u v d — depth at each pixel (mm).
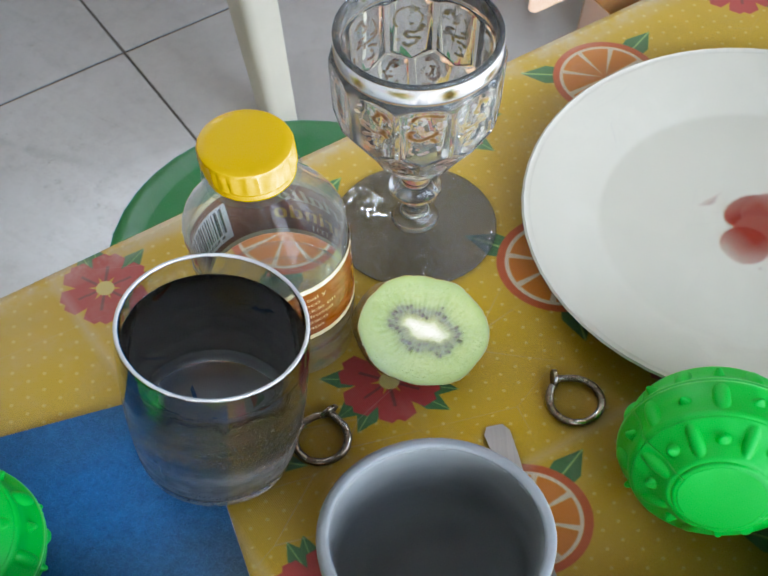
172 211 902
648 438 427
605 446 487
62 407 500
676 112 566
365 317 471
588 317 496
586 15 1501
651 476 428
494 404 498
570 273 512
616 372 504
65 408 500
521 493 400
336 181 558
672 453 418
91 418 494
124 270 535
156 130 1487
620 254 528
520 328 516
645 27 605
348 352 512
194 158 926
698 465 413
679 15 609
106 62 1547
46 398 503
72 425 493
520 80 588
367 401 499
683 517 425
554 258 514
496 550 453
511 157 564
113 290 530
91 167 1459
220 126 370
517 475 389
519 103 581
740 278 521
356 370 507
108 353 513
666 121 565
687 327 508
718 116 567
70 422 493
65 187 1444
